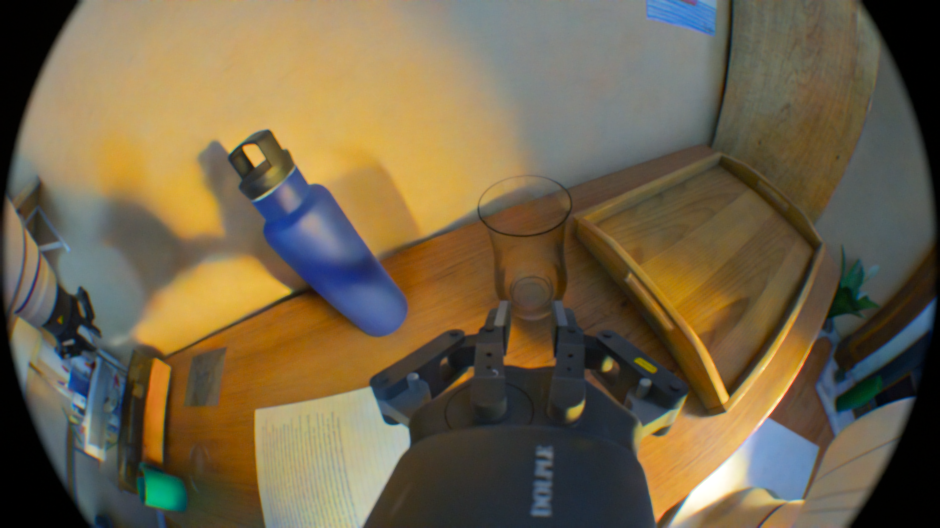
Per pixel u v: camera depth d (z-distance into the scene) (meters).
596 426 0.068
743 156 0.374
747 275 0.226
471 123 0.315
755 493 0.110
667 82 0.327
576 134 0.370
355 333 0.327
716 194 0.324
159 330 0.330
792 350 0.147
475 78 0.272
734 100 0.327
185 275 0.292
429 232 0.423
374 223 0.377
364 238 0.390
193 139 0.184
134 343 0.307
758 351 0.168
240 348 0.349
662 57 0.288
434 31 0.218
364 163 0.308
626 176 0.409
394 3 0.182
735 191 0.316
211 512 0.136
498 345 0.115
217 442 0.228
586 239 0.323
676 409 0.069
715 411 0.152
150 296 0.272
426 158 0.332
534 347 0.268
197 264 0.293
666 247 0.292
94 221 0.123
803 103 0.155
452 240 0.398
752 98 0.276
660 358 0.220
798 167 0.230
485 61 0.259
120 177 0.135
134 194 0.165
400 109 0.275
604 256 0.296
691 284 0.250
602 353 0.116
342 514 0.171
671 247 0.289
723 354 0.187
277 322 0.370
